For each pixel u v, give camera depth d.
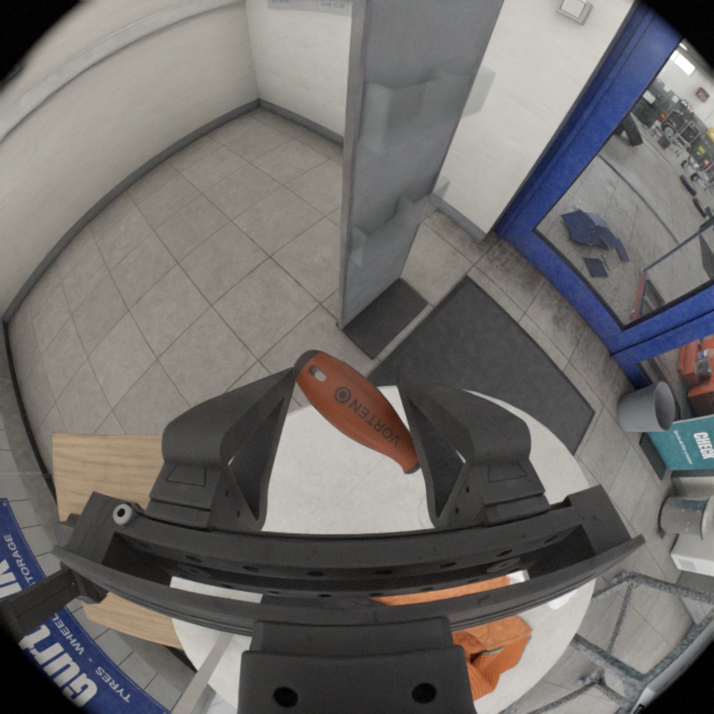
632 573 0.828
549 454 0.338
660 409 0.991
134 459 0.414
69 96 0.541
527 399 1.126
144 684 0.374
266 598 0.251
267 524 0.291
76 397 0.953
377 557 0.053
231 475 0.073
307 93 1.241
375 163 0.443
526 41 0.445
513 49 0.497
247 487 0.096
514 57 0.521
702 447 0.770
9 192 0.586
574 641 0.539
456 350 1.158
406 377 0.130
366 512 0.305
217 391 1.040
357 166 0.416
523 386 1.141
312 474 0.312
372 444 0.128
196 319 1.109
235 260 1.197
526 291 1.281
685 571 0.831
